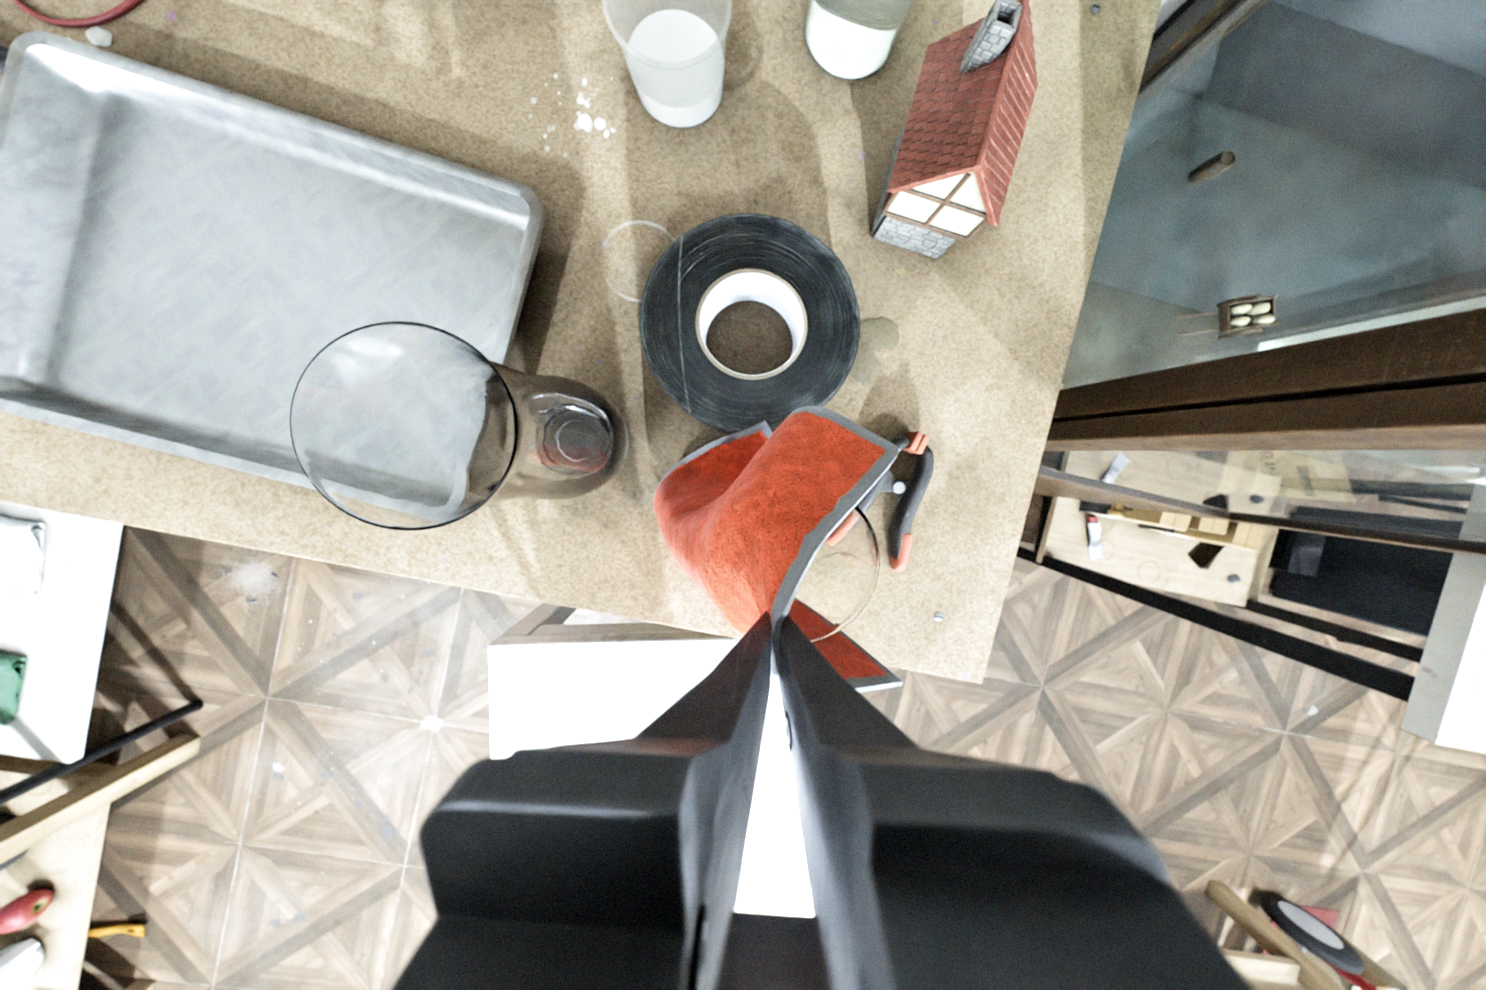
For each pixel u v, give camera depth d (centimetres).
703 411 23.3
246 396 25.2
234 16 24.2
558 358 26.6
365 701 110.3
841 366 23.7
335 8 24.5
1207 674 127.8
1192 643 126.8
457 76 25.2
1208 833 131.1
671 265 22.7
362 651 109.5
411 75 25.0
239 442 25.0
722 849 5.8
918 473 27.3
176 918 110.1
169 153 24.2
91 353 24.5
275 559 106.7
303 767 110.2
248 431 25.3
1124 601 124.4
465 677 111.8
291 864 111.4
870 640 29.2
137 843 108.3
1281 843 133.3
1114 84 28.1
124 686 105.9
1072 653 124.2
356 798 111.6
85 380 24.5
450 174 23.2
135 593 104.8
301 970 113.3
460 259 25.6
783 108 26.7
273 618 107.5
